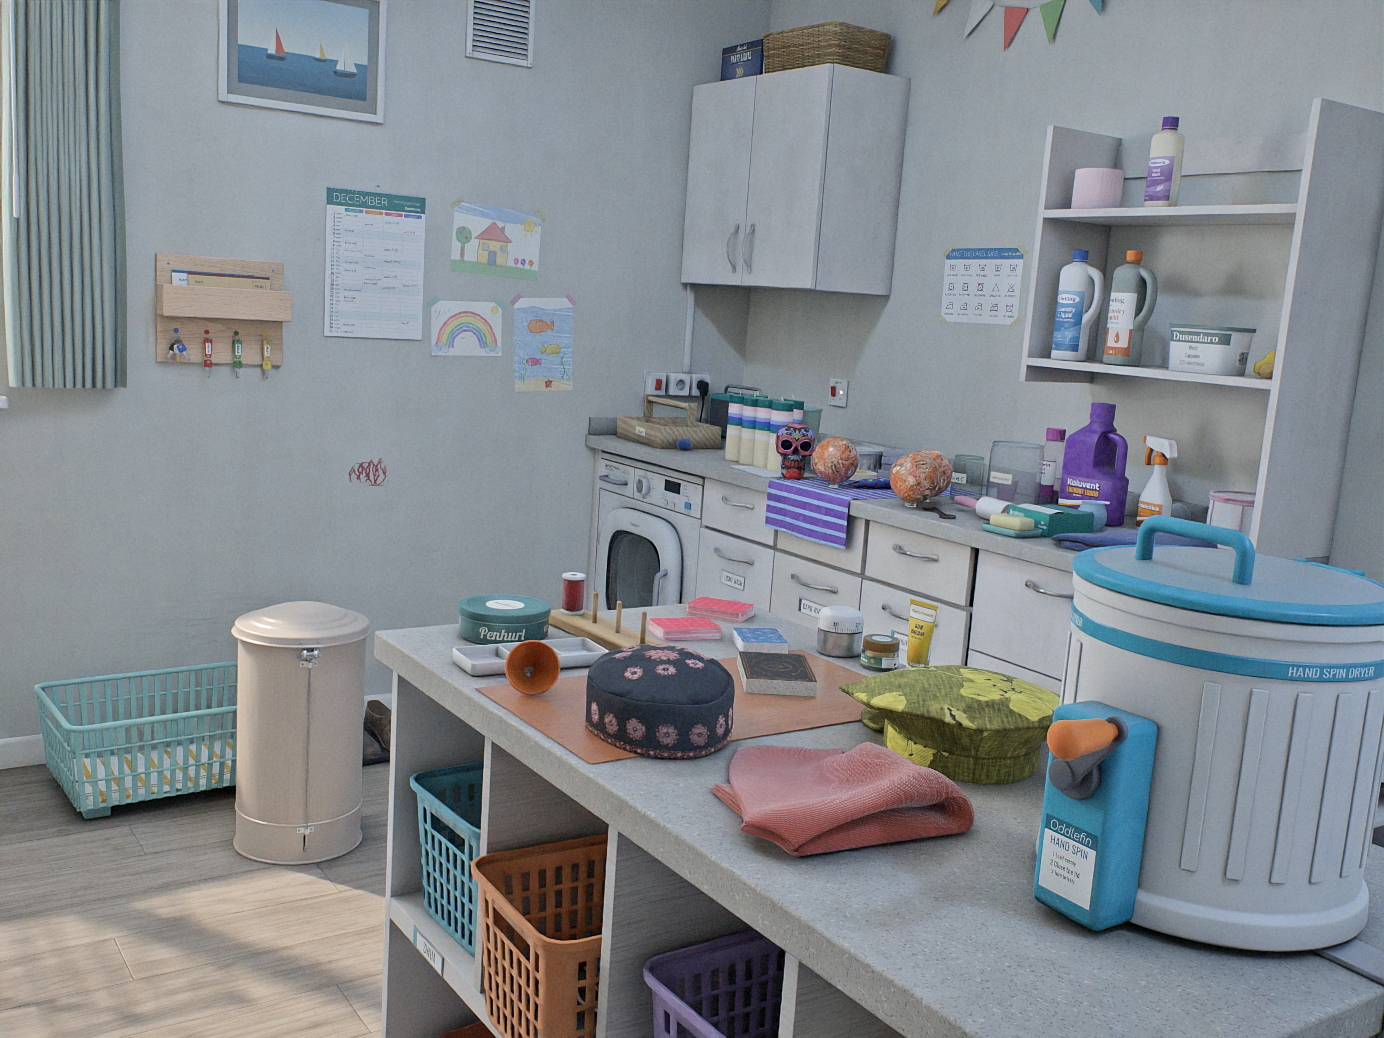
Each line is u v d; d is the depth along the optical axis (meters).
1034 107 3.618
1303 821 1.012
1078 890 1.038
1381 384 2.861
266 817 3.111
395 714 1.794
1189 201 3.232
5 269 3.348
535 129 4.144
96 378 3.498
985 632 2.997
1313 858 1.019
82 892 2.925
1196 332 2.953
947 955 0.992
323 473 3.956
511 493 4.323
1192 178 3.223
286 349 3.830
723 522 3.830
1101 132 3.439
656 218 4.447
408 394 4.063
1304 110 2.982
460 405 4.166
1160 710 1.029
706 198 4.361
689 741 1.370
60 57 3.322
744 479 3.700
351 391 3.960
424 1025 1.904
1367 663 1.002
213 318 3.689
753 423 3.896
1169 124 3.003
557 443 4.386
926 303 3.988
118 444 3.620
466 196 4.055
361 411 3.988
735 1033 1.406
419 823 1.779
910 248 4.036
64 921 2.793
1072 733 0.941
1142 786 1.026
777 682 1.616
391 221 3.930
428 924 1.765
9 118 3.279
